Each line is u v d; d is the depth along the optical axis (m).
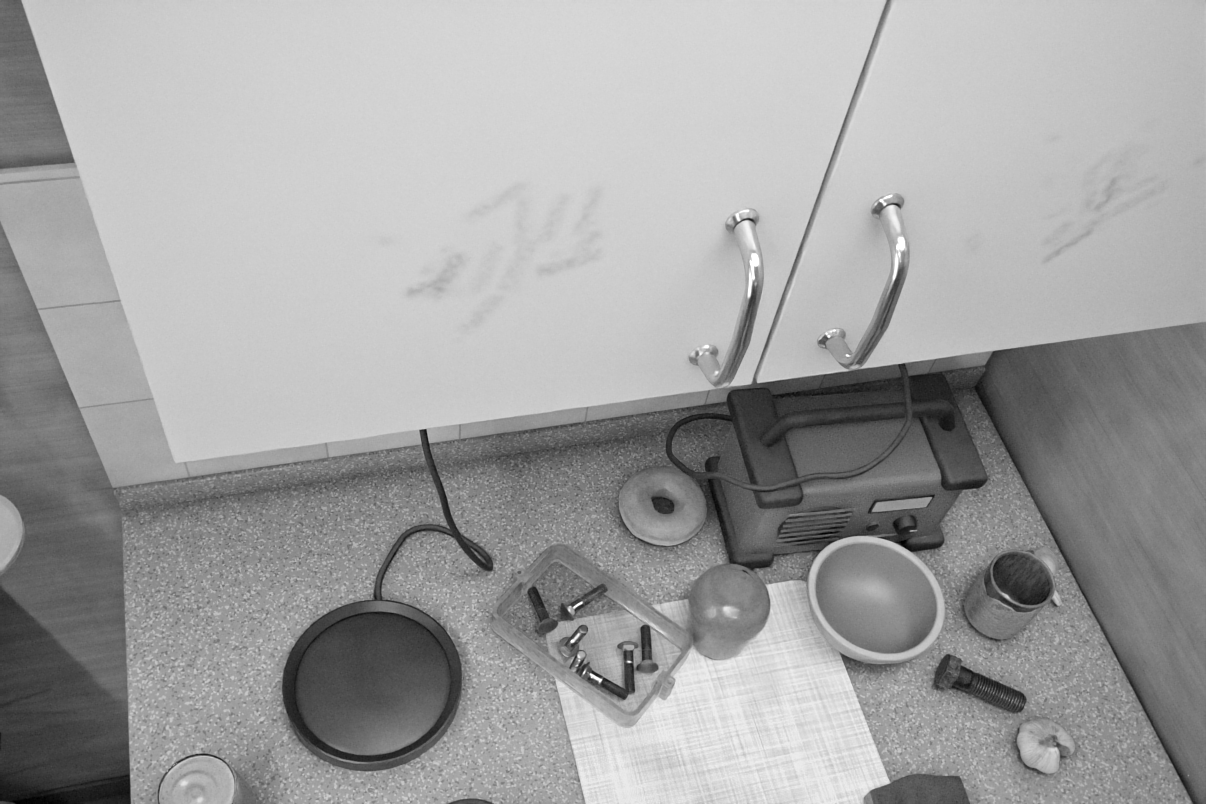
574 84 0.593
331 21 0.530
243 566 1.306
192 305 0.655
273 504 1.355
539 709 1.247
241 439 0.765
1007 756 1.272
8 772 1.860
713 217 0.699
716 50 0.597
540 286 0.713
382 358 0.732
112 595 1.504
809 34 0.603
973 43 0.635
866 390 1.505
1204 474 1.193
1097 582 1.386
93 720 1.782
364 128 0.583
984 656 1.338
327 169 0.599
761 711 1.269
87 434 1.232
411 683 1.232
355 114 0.575
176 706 1.208
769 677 1.293
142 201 0.587
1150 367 1.247
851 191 0.710
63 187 0.955
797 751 1.248
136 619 1.258
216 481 1.326
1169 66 0.688
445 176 0.622
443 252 0.669
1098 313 0.893
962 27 0.624
